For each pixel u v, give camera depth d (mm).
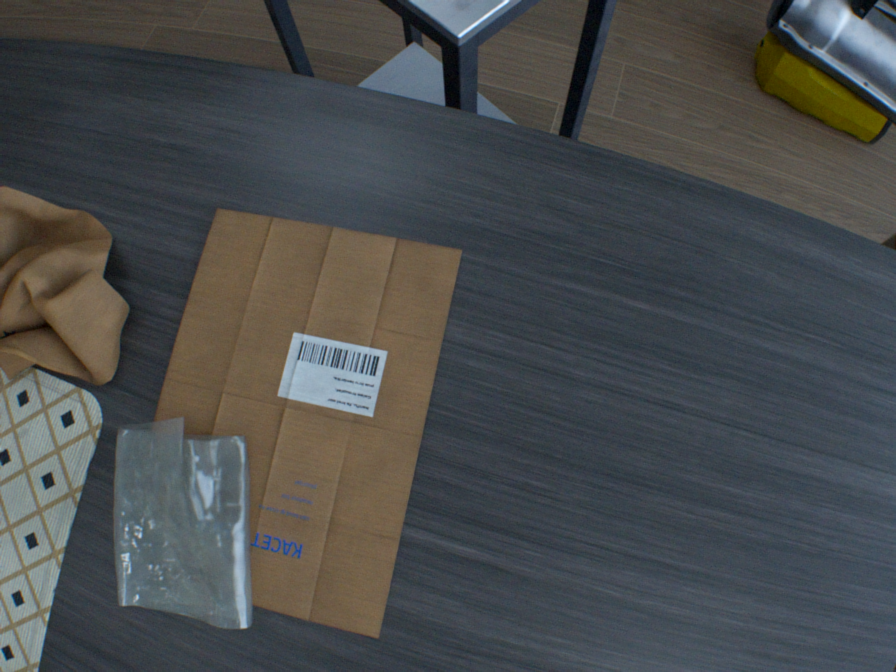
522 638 422
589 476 448
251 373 467
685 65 1539
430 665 419
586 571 432
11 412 465
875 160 1469
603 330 472
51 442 458
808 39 1245
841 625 413
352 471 448
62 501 447
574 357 468
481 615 426
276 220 495
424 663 419
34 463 454
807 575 424
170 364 470
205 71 539
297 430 456
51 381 470
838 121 1431
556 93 1521
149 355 476
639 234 490
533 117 1505
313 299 479
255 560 434
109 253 498
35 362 437
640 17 1579
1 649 417
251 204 504
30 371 473
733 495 441
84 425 461
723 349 467
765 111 1504
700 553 432
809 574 424
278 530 439
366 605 426
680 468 447
